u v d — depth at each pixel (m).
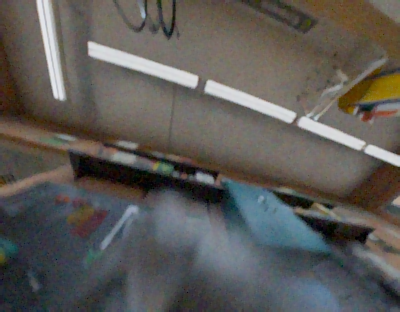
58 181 0.644
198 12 1.128
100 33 1.196
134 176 0.769
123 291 0.083
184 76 1.129
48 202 0.497
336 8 0.927
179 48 1.265
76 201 0.534
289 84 1.412
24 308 0.242
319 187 2.164
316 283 0.075
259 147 1.797
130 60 1.066
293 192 1.262
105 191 0.691
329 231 0.873
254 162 1.916
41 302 0.257
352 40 1.053
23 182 0.562
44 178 0.630
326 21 0.980
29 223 0.400
